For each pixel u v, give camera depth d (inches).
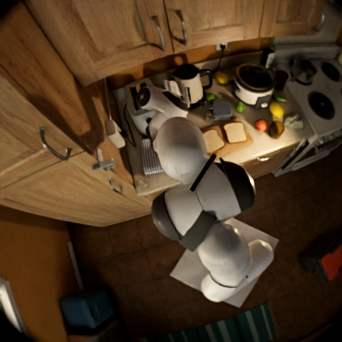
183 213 14.90
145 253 69.34
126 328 56.92
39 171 22.61
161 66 43.27
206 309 59.22
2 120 13.02
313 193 67.74
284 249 62.79
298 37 40.34
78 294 53.06
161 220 15.34
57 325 40.43
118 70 25.77
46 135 17.28
